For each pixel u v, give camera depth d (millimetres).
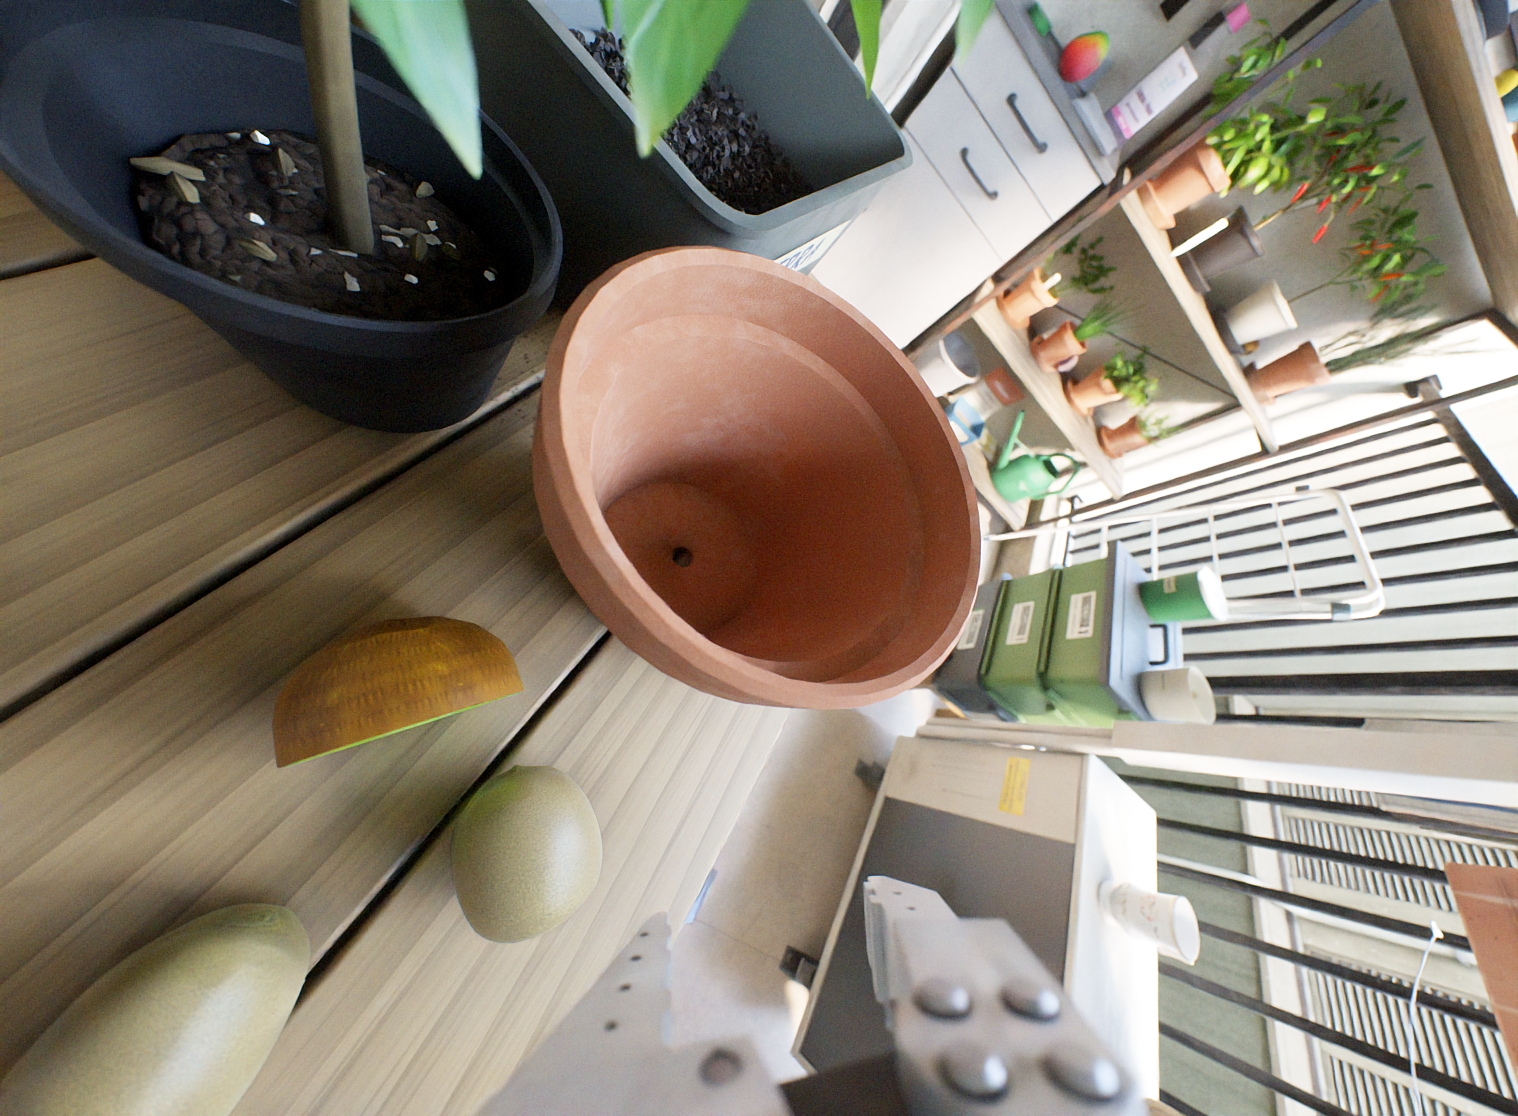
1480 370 1223
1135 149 1196
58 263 139
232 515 142
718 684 96
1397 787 562
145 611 127
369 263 131
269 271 116
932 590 159
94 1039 83
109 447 132
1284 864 3344
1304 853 844
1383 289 1067
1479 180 901
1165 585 1040
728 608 223
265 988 99
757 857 1024
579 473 86
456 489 178
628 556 202
